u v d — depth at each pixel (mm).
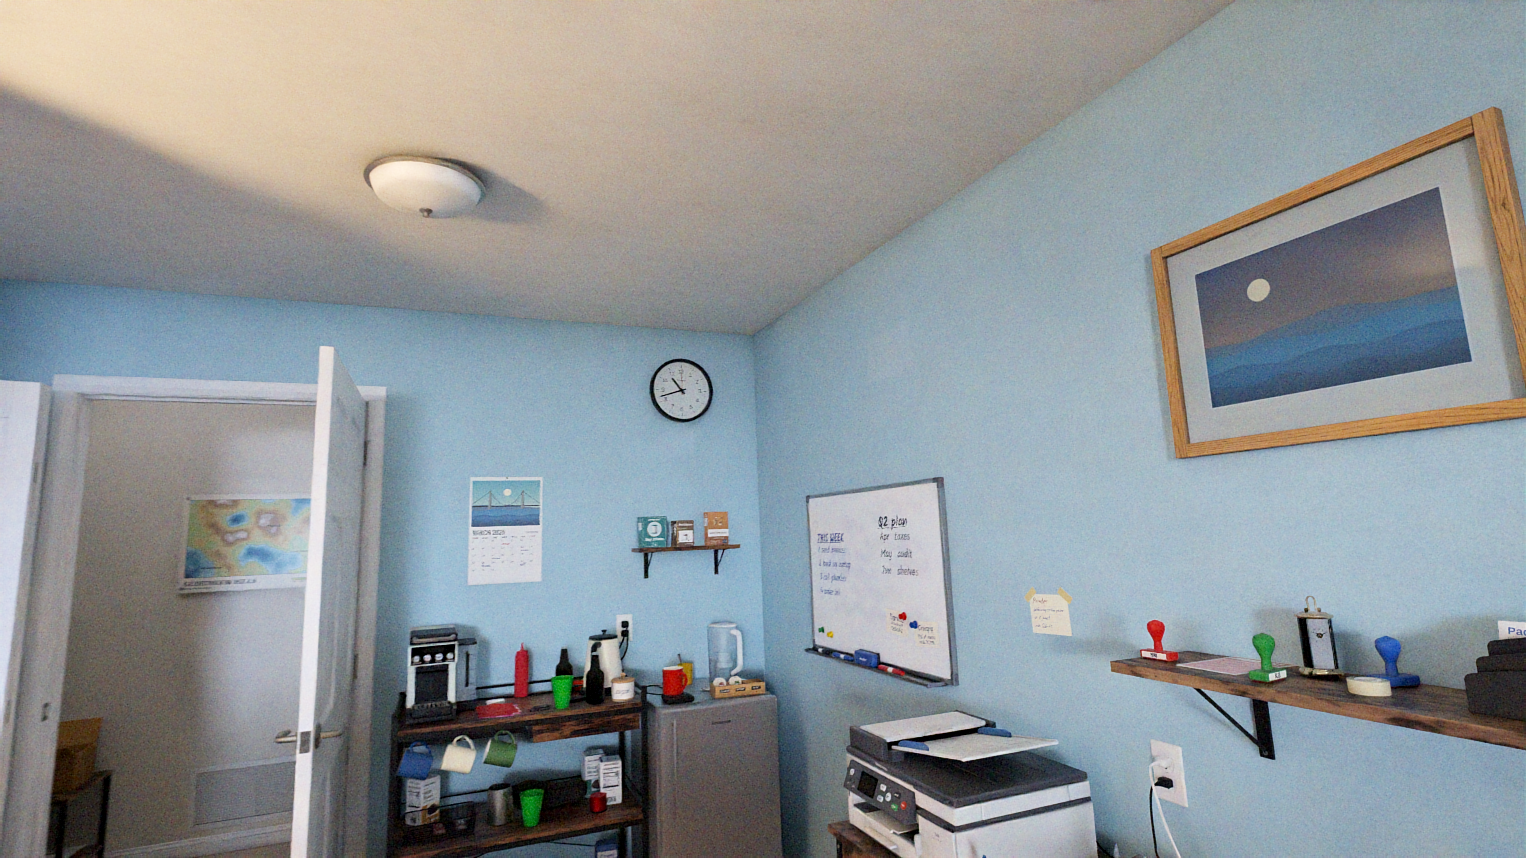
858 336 2709
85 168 1877
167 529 3783
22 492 2248
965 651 2105
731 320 3405
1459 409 1068
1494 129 1041
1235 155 1411
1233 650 1390
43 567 2494
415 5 1354
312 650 1988
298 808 1922
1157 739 1533
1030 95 1708
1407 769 1134
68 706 3530
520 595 3069
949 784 1539
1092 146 1731
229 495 3886
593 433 3290
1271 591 1329
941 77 1627
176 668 3708
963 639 2115
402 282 2765
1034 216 1899
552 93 1634
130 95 1587
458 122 1733
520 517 3113
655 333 3475
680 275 2797
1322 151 1269
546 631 3085
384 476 2945
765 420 3491
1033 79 1647
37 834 2425
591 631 3154
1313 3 1289
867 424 2634
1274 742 1317
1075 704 1734
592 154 1898
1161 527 1537
